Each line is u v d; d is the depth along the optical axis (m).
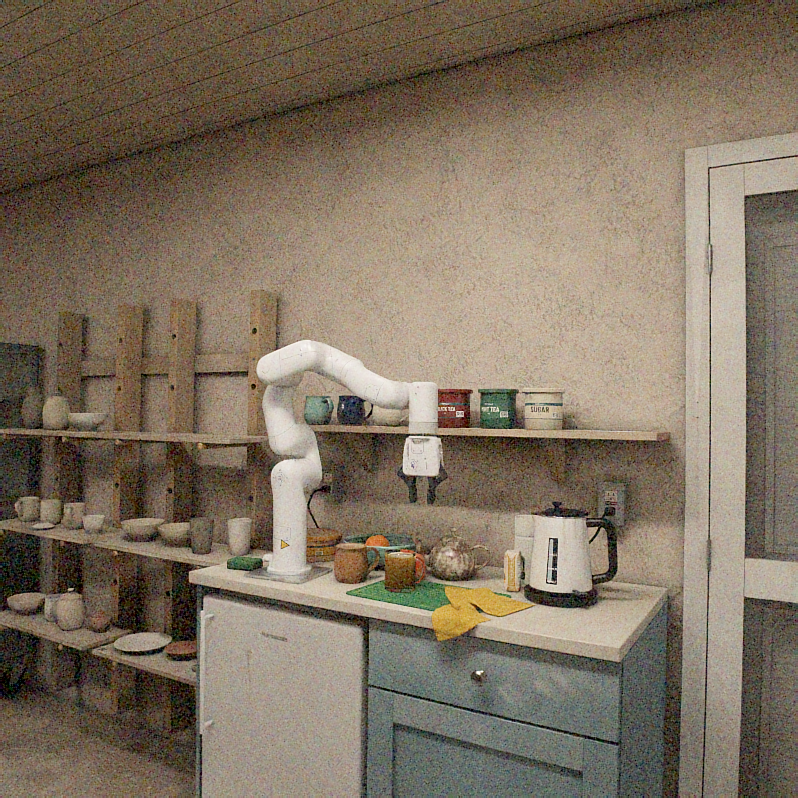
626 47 1.960
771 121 1.763
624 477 1.929
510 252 2.123
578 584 1.656
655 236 1.906
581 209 2.015
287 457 2.538
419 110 2.303
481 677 1.478
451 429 1.967
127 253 3.035
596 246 1.989
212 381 2.743
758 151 1.759
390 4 1.898
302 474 1.930
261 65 2.247
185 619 2.711
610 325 1.962
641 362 1.915
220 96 2.472
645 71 1.931
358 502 2.374
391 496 2.309
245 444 2.426
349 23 1.996
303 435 1.986
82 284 3.192
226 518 2.682
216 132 2.782
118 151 3.003
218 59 2.209
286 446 1.935
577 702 1.402
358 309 2.401
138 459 2.906
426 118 2.288
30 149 2.971
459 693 1.536
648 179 1.920
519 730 1.462
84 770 2.528
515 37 2.055
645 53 1.932
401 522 2.286
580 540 1.675
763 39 1.776
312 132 2.531
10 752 2.637
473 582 1.888
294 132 2.574
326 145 2.496
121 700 2.818
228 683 1.886
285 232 2.578
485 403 1.973
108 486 3.048
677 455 1.859
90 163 3.145
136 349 2.898
